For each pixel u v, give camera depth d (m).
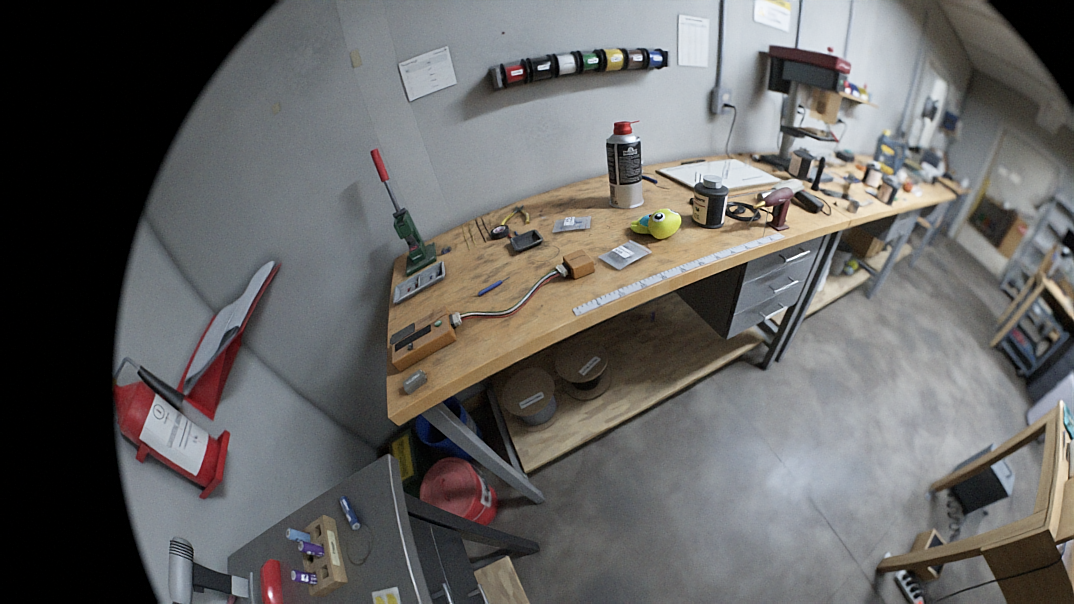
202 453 0.238
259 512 0.426
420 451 1.255
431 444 1.104
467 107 0.579
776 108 1.019
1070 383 0.741
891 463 1.215
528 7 0.411
